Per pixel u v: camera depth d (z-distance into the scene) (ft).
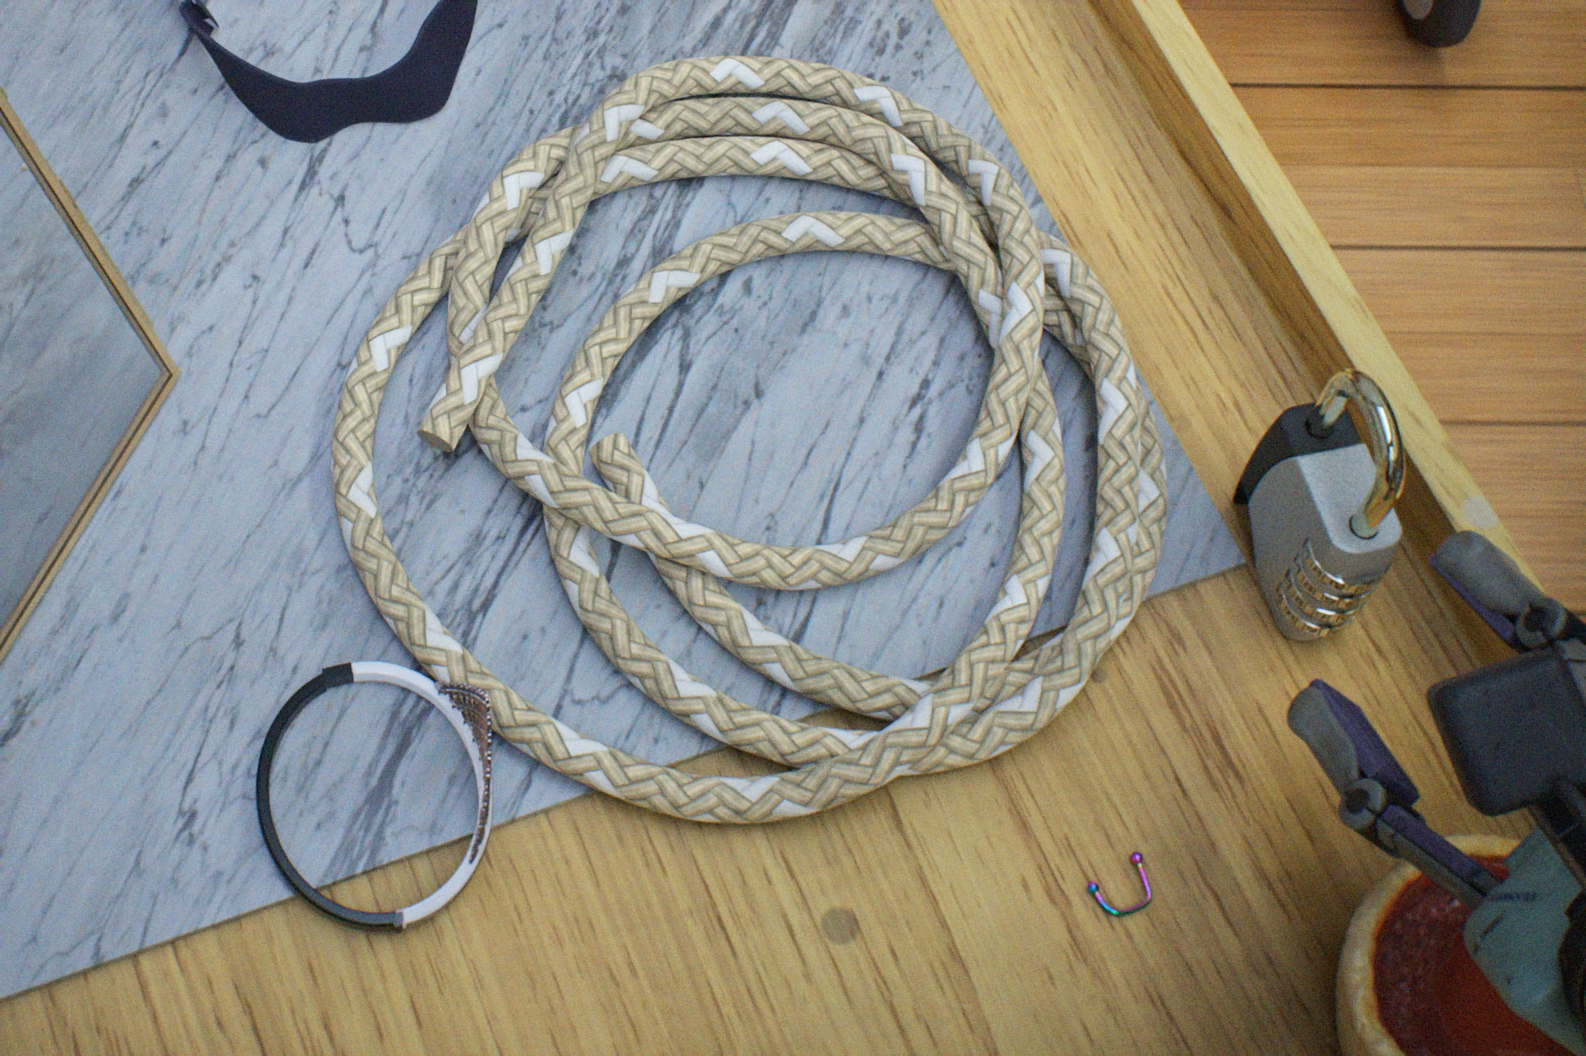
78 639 2.239
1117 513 2.260
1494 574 2.031
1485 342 5.715
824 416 2.371
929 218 2.419
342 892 2.136
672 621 2.261
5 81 2.545
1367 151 5.976
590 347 2.364
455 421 2.290
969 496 2.296
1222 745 2.221
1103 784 2.201
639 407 2.371
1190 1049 2.085
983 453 2.310
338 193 2.485
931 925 2.133
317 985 2.096
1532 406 5.633
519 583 2.276
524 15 2.602
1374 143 5.988
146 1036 2.071
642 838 2.166
